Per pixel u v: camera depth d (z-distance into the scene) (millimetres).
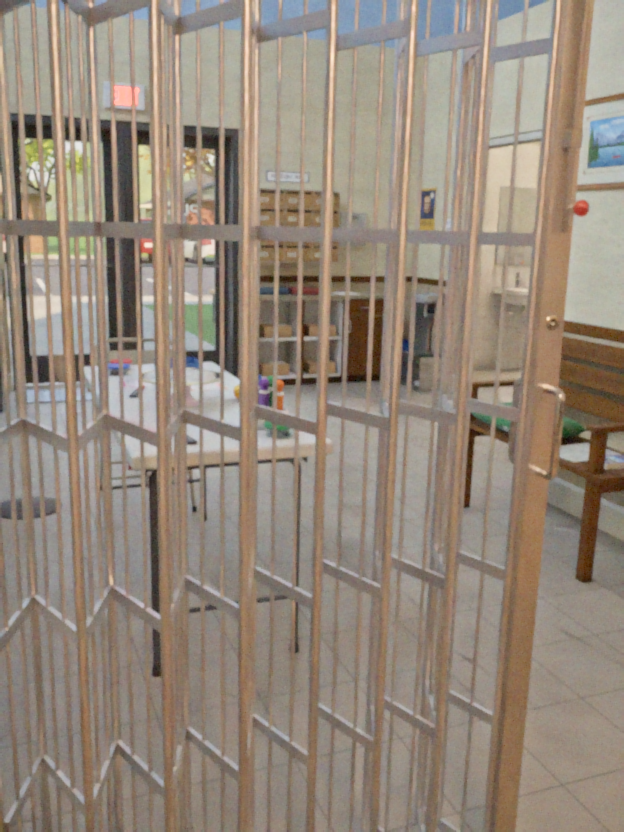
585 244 3808
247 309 1252
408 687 2445
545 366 1461
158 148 1152
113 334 7007
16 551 1328
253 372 1463
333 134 1239
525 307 7923
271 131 6903
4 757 2079
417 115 7343
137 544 3492
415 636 2755
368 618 2875
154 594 2408
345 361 1465
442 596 1589
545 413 1485
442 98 6972
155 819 1875
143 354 3998
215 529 3688
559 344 1462
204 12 1229
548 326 1439
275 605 2957
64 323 1160
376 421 1423
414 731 1640
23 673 1379
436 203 7168
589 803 1963
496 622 2869
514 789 1671
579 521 3908
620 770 2088
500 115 6190
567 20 1324
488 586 3161
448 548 1497
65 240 1135
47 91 6220
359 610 1527
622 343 3617
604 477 3076
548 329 1444
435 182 7167
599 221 3710
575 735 2230
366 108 7157
